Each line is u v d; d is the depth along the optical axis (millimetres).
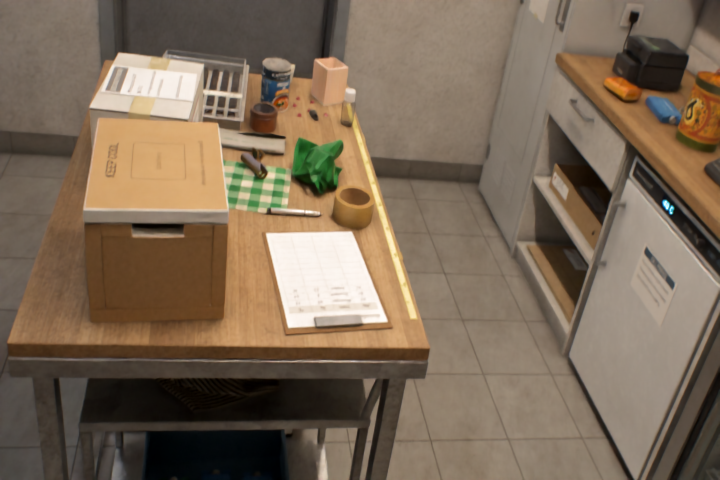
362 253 1601
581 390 2796
